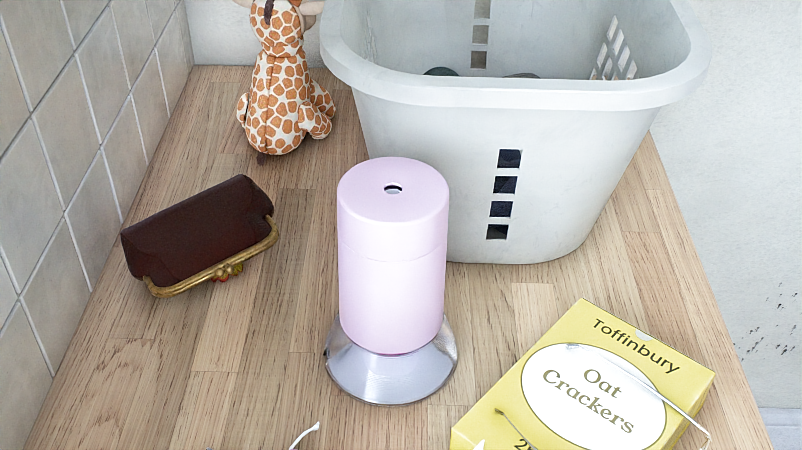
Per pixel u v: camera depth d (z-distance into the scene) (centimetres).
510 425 61.1
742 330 145.2
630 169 94.4
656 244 84.2
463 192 73.0
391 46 98.7
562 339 67.8
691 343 73.7
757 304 140.8
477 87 61.6
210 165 93.5
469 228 76.9
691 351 72.9
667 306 77.3
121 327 73.9
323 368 70.7
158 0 94.5
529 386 64.0
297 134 93.6
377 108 68.2
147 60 91.7
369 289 61.2
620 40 108.2
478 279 79.7
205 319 74.9
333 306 76.5
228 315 75.3
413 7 99.1
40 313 65.9
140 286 78.1
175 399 67.8
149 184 90.5
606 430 60.9
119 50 82.1
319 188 90.5
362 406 67.6
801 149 119.1
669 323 75.6
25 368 63.5
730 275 136.3
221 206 77.0
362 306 62.8
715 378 70.6
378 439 65.1
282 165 93.7
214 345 72.5
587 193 73.6
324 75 109.9
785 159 120.4
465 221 76.1
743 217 127.9
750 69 110.6
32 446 64.1
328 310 76.1
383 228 57.0
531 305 77.0
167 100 99.0
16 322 61.8
